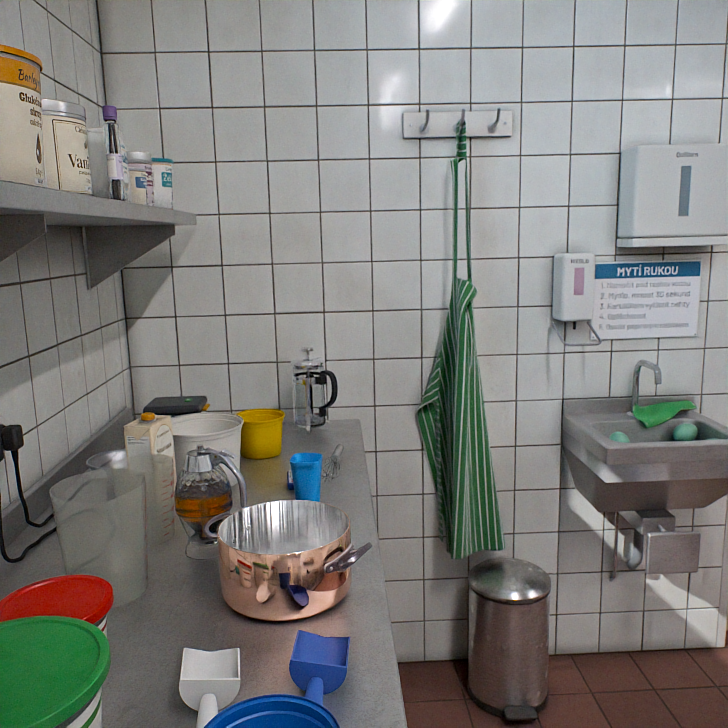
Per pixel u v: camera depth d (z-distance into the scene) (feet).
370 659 2.958
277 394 7.021
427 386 7.075
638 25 6.515
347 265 6.810
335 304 6.876
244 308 6.843
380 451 7.188
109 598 2.828
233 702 2.707
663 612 7.677
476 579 6.786
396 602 7.510
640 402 7.158
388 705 2.667
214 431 5.397
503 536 7.006
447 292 6.904
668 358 7.136
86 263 5.750
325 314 6.890
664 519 6.578
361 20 6.397
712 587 7.646
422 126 6.536
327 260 6.792
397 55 6.468
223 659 2.959
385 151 6.624
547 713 6.790
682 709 6.805
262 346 6.922
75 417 5.432
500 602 6.531
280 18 6.363
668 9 6.501
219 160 6.571
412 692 7.147
